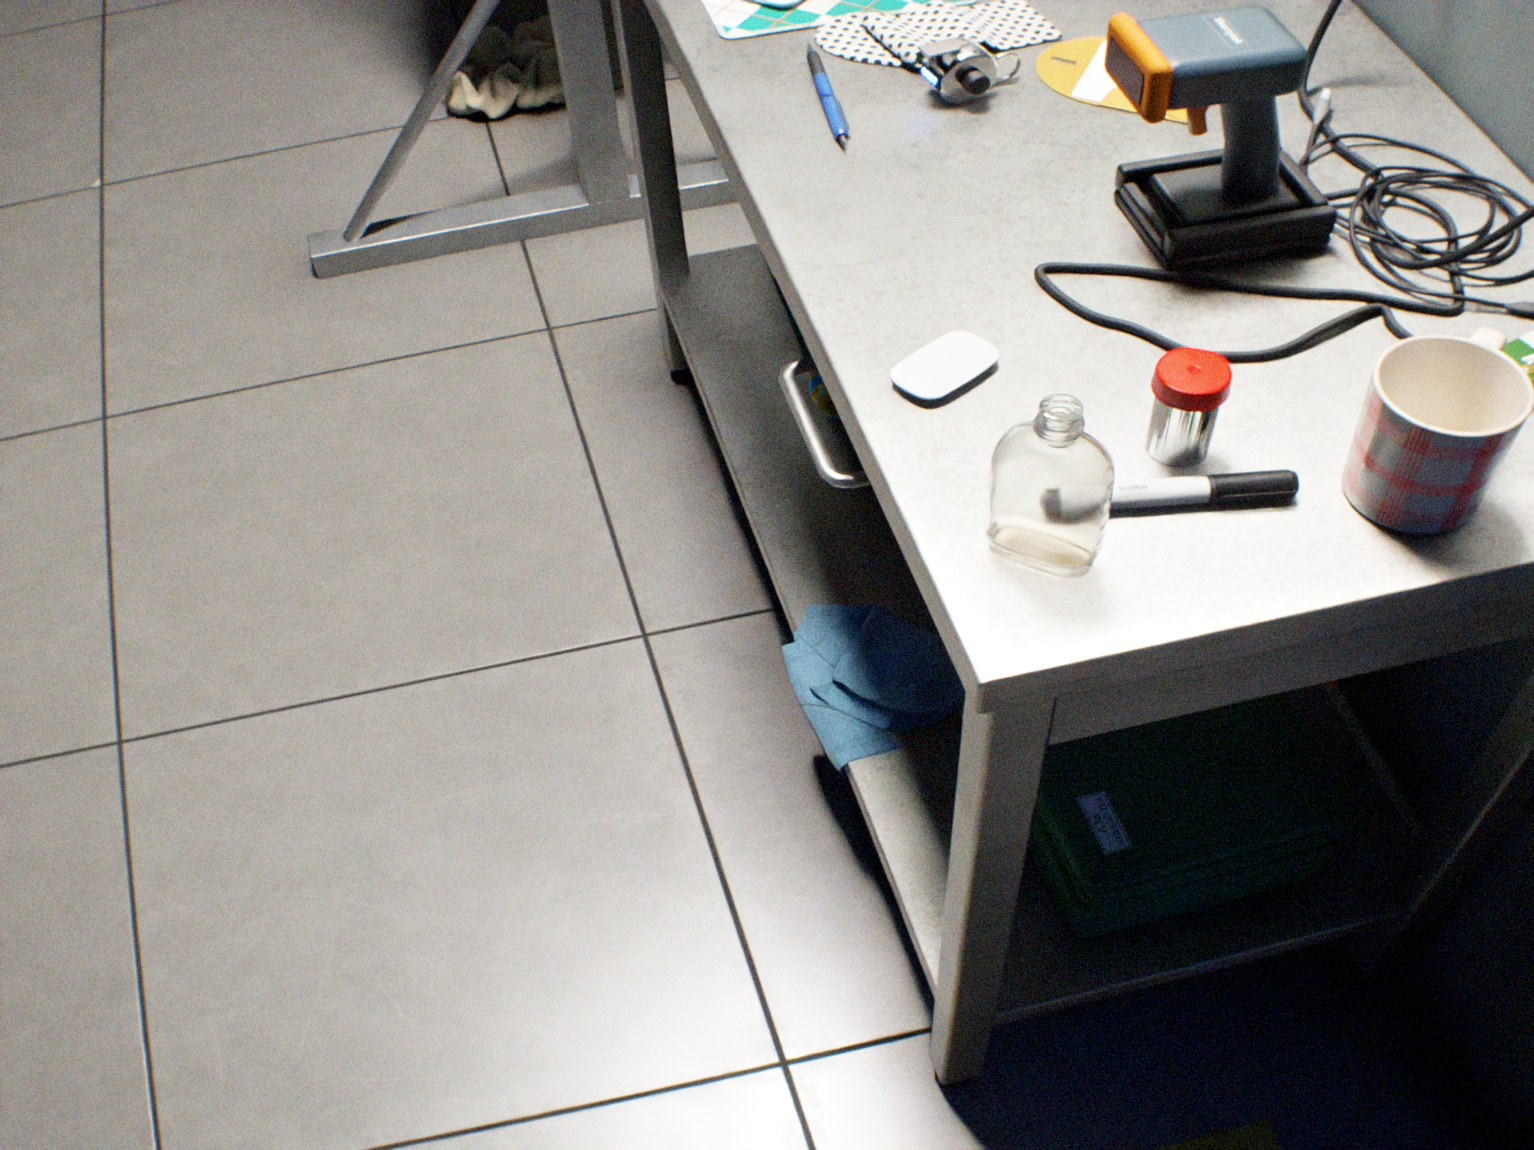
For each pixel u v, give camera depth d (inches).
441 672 77.02
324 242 94.02
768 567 70.24
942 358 39.21
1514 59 42.79
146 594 80.57
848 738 63.84
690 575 80.09
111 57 111.47
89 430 87.93
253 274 95.46
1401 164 44.20
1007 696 34.51
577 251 95.42
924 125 45.73
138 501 84.49
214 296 94.38
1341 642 39.47
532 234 95.99
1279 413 38.36
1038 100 46.36
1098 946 58.19
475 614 79.08
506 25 111.18
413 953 68.06
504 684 76.47
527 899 69.51
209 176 101.79
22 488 85.43
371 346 91.06
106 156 103.84
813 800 72.10
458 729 74.99
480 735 74.76
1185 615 34.79
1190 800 55.52
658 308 84.18
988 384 39.21
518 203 95.46
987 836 43.17
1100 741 57.13
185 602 80.16
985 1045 59.14
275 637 78.62
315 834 71.76
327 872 70.56
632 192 95.67
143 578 81.22
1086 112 45.94
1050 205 43.34
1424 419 36.59
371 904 69.54
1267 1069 63.58
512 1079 64.47
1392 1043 63.97
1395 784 62.96
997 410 38.67
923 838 61.19
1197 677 39.15
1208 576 35.42
